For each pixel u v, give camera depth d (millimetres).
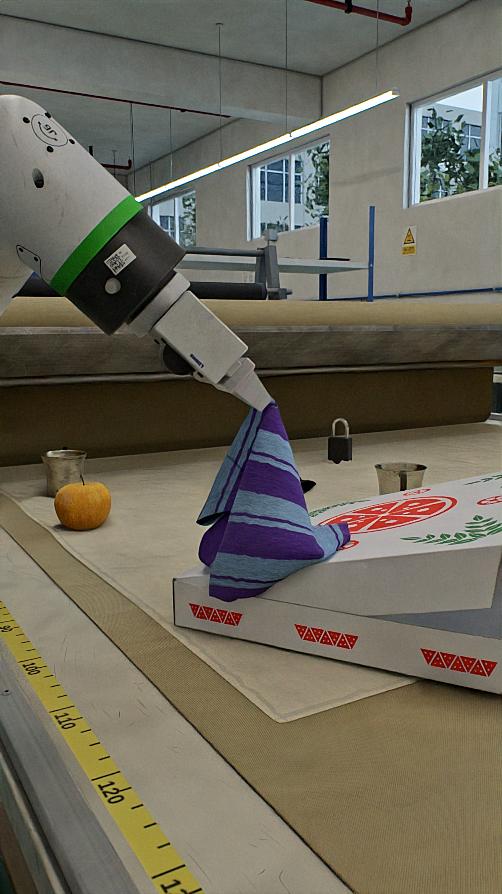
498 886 381
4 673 588
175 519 1122
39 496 1285
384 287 7442
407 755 499
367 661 619
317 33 6852
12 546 999
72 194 585
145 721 550
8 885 1554
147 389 1662
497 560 556
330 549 637
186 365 651
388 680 603
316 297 8459
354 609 617
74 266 600
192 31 6785
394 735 523
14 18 6440
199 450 1768
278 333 1472
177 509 1184
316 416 1902
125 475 1466
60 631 715
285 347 1536
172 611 755
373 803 449
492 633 681
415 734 524
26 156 574
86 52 6776
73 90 7002
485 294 6335
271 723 540
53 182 581
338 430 1952
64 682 612
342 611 623
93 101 8833
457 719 544
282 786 466
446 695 580
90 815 415
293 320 1563
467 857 402
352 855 404
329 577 627
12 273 653
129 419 1652
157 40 6989
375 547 635
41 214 584
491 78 6171
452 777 474
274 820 438
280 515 648
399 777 474
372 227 4152
